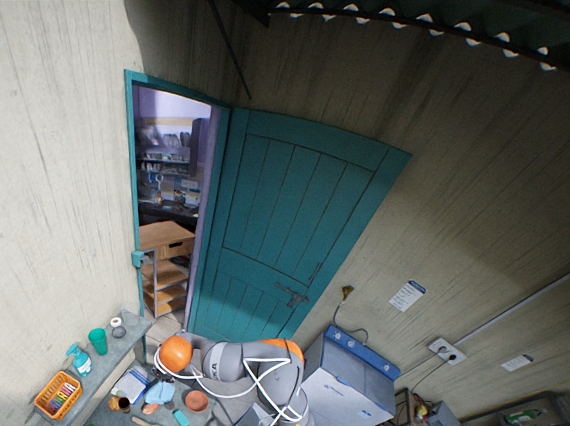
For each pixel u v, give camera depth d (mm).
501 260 460
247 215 1142
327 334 1427
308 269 1173
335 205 784
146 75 315
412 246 714
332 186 723
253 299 1651
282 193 908
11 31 126
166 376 946
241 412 2043
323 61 382
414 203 579
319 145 611
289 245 1134
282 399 533
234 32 371
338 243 919
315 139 600
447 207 497
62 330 703
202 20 283
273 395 540
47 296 568
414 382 1242
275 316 1637
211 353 665
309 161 696
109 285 801
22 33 135
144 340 1369
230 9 298
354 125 503
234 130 751
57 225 457
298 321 1516
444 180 442
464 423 1087
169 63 331
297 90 504
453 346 857
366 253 915
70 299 660
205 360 678
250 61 482
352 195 695
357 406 1330
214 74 460
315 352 1509
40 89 211
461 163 368
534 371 561
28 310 532
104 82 274
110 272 762
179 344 742
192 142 1771
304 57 398
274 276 1371
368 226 801
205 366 684
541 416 620
